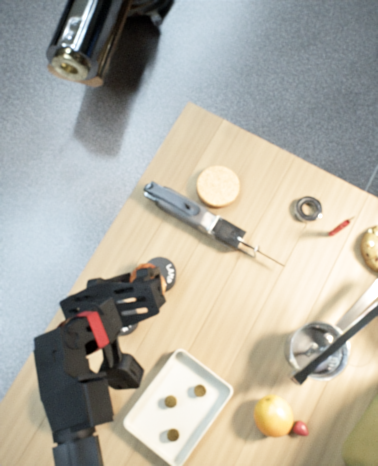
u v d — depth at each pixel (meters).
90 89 1.965
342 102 1.979
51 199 1.853
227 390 0.880
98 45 1.604
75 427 0.521
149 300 0.635
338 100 1.981
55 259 1.800
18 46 2.002
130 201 0.963
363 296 0.852
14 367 1.707
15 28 2.021
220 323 0.912
